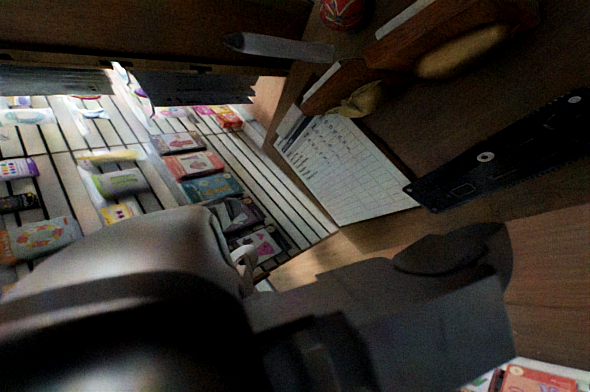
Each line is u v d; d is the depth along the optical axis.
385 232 0.364
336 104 0.229
